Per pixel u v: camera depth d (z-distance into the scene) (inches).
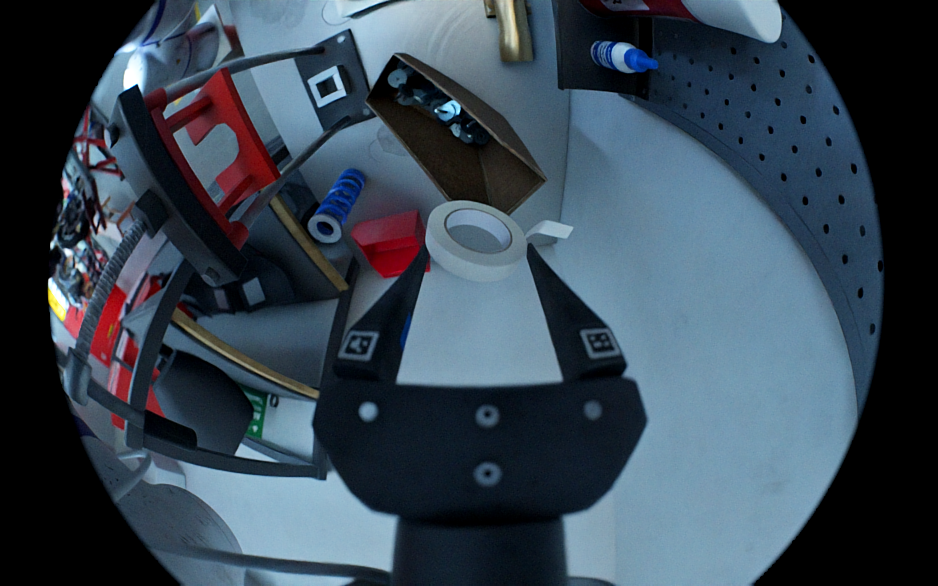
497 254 6.81
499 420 2.52
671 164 7.95
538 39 11.99
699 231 7.19
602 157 14.59
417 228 24.22
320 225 17.69
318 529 13.94
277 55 6.60
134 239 2.06
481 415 2.48
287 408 24.16
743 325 4.89
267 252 24.31
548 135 19.17
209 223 4.82
